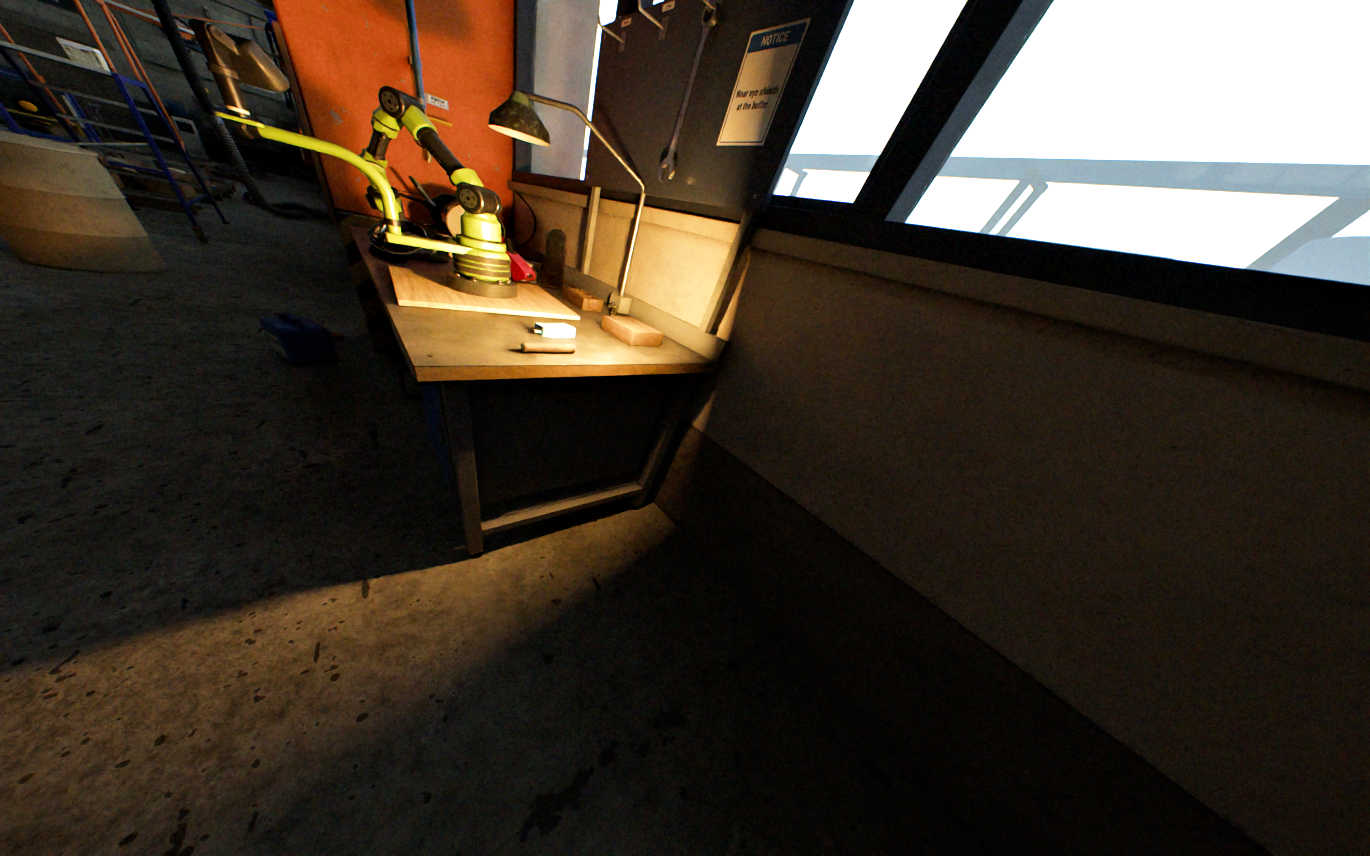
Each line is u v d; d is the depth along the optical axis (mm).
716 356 995
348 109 1469
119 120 8657
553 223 1685
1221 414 442
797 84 653
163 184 4056
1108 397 509
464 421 741
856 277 727
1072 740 627
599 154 1156
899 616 818
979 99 570
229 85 616
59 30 7613
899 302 679
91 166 2068
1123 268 466
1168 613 511
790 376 896
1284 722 458
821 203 756
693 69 792
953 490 680
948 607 734
